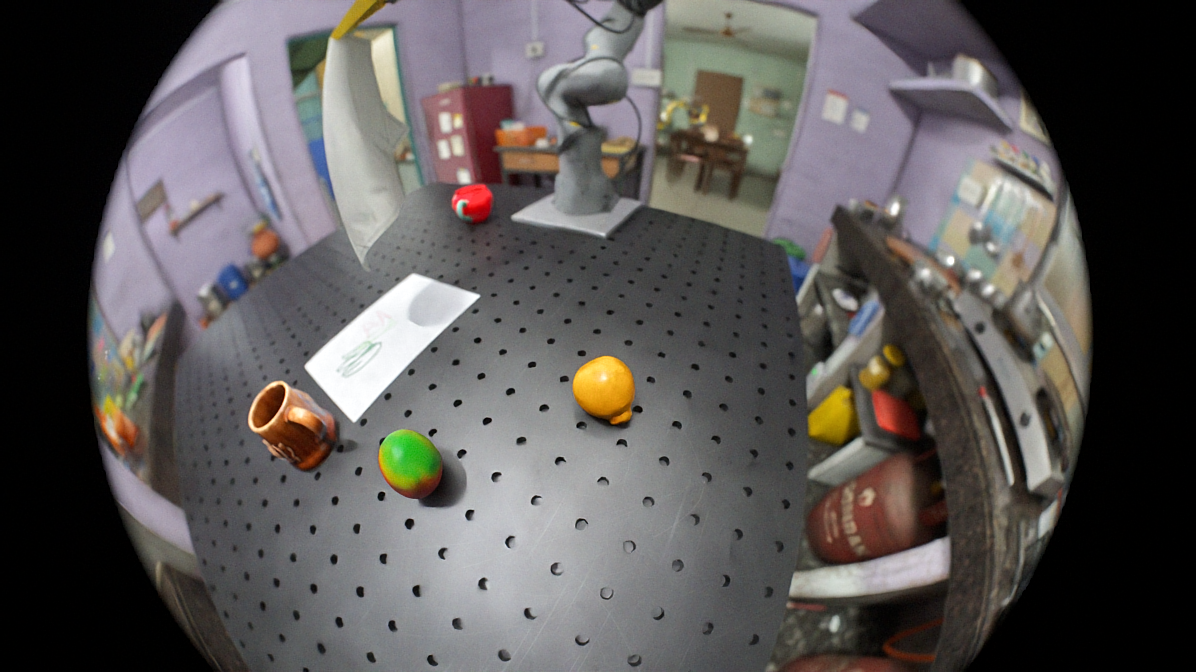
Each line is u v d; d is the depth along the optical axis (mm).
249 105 660
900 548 351
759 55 3310
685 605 186
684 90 4458
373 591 171
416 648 141
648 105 1705
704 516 246
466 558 213
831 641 416
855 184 1367
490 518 244
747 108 4174
